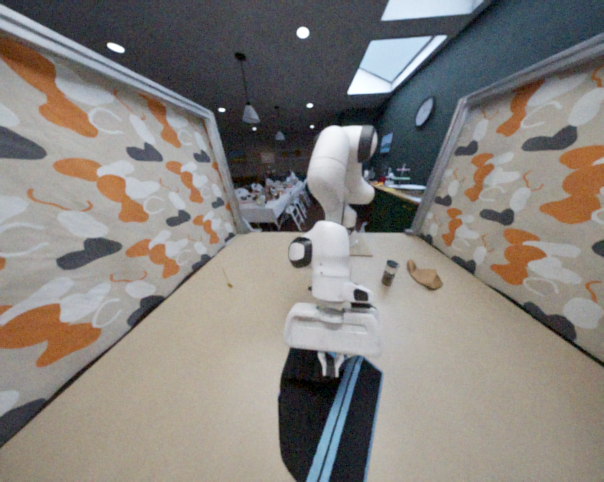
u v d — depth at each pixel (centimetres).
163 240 55.8
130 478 23.1
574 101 39.1
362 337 25.6
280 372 34.6
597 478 22.3
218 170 85.7
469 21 124.2
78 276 35.3
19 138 28.1
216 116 341.3
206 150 75.7
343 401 30.1
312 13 114.4
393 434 26.3
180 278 62.9
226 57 158.2
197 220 70.4
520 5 94.5
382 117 289.7
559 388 31.1
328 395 30.4
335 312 28.3
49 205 31.7
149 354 38.5
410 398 30.3
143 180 48.7
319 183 34.2
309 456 23.9
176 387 32.6
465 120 67.2
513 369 34.1
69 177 33.6
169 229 57.7
